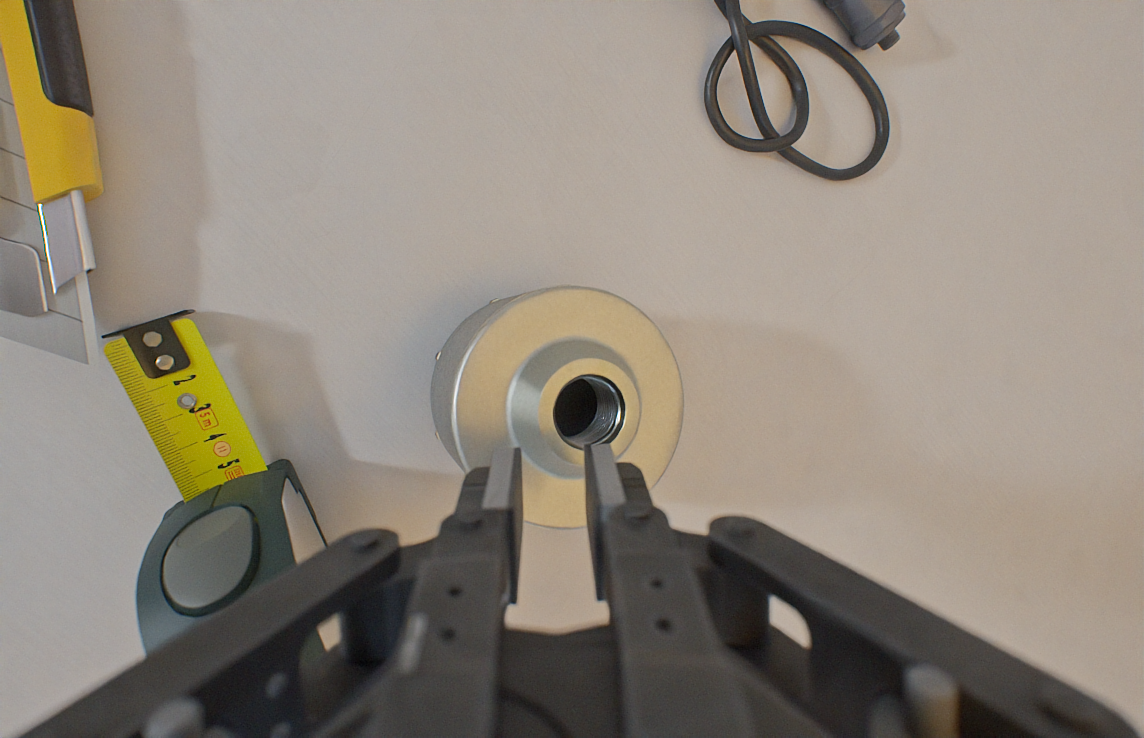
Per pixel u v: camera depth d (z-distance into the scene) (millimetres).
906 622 95
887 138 299
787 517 295
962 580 324
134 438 218
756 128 285
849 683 98
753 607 117
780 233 290
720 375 283
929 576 318
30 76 195
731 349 284
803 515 297
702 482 281
